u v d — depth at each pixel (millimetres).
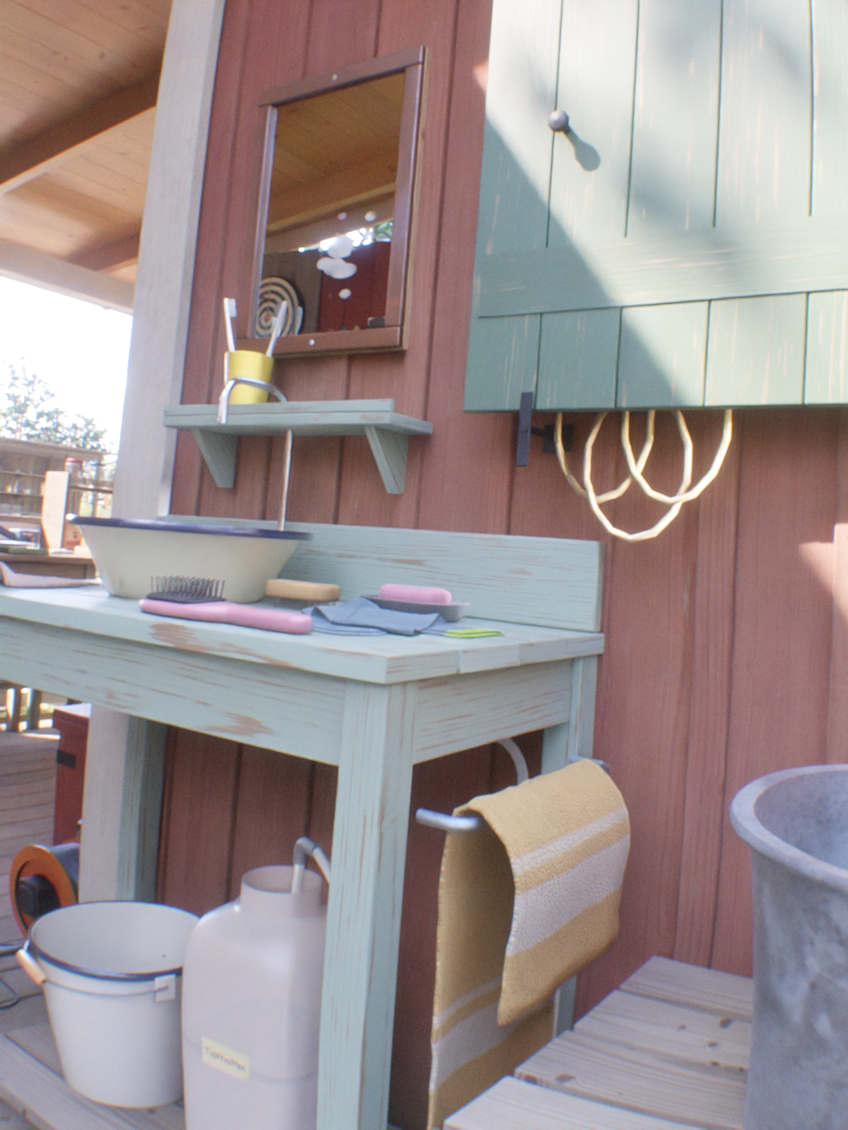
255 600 1155
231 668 837
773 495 1016
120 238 4010
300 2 1505
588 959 849
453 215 1299
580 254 1074
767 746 988
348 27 1454
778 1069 548
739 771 1000
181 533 1045
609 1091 698
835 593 958
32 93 2851
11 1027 1374
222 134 1568
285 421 1272
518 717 942
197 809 1429
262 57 1555
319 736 773
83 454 13698
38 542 3681
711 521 1037
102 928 1283
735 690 1013
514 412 1111
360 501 1328
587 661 1058
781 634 994
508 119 1150
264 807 1356
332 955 730
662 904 1026
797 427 1011
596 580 1081
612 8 1094
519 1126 638
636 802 1057
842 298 922
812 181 958
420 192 1320
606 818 885
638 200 1047
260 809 1360
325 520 1344
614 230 1058
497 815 755
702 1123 642
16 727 3669
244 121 1560
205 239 1577
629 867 1052
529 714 963
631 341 1031
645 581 1082
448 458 1254
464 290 1273
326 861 977
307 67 1493
